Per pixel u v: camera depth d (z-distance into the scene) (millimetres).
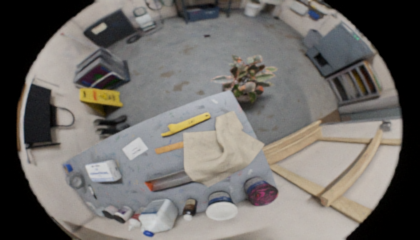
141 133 507
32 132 224
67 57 613
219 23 1487
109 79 1224
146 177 499
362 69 680
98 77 1049
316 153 635
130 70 1445
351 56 592
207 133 503
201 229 356
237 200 493
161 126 508
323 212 193
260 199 363
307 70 1442
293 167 634
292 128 1403
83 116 983
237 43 1459
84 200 485
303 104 1417
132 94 1428
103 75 1076
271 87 1426
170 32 1478
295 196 372
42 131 342
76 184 418
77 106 905
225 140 474
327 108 1414
